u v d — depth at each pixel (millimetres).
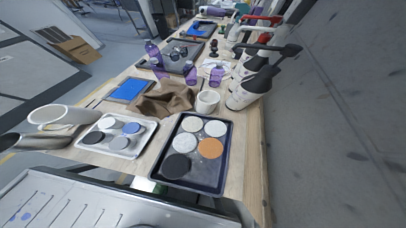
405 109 89
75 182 231
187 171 253
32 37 1379
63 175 244
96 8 3812
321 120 150
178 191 709
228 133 304
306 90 191
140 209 217
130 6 2063
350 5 164
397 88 96
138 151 257
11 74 998
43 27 1360
